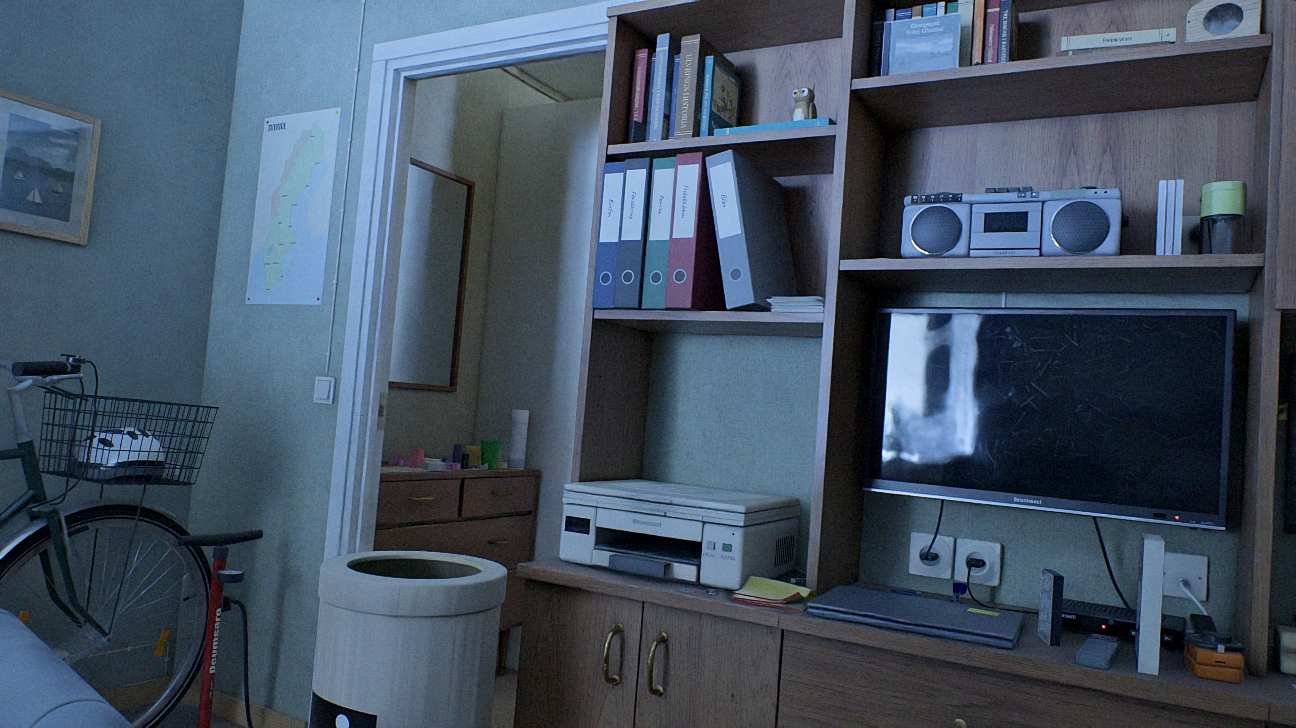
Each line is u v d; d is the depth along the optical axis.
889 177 1.911
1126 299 1.695
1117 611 1.536
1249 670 1.318
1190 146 1.643
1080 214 1.506
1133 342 1.571
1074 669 1.292
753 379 2.049
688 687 1.605
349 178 2.752
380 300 2.684
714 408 2.090
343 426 2.654
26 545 2.218
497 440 3.703
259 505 2.821
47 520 2.238
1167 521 1.520
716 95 1.971
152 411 2.862
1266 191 1.379
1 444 2.486
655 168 1.868
